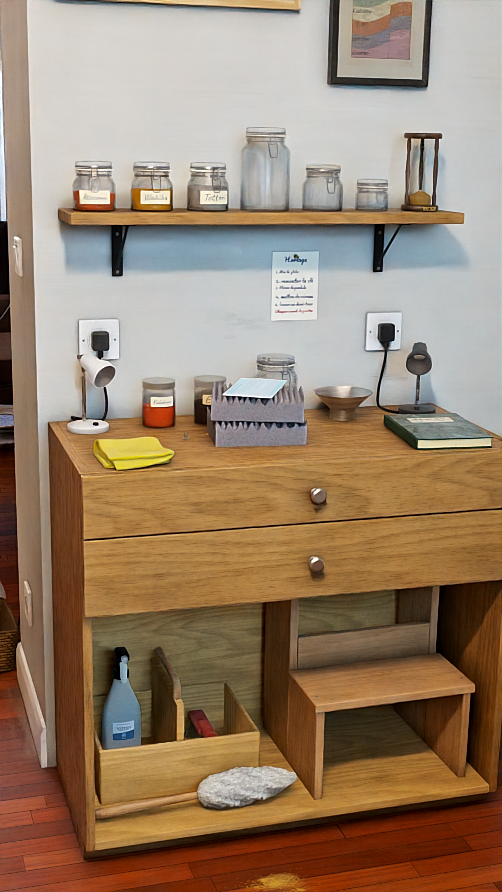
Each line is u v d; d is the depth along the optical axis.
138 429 2.536
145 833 2.425
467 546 2.447
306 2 2.537
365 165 2.659
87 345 2.570
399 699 2.550
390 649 2.725
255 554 2.318
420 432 2.456
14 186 2.769
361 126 2.635
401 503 2.381
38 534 2.697
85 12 2.418
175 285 2.602
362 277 2.719
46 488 2.629
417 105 2.660
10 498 4.823
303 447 2.413
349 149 2.640
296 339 2.710
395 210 2.616
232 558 2.306
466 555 2.452
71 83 2.442
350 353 2.755
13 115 2.709
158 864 2.424
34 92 2.426
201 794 2.494
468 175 2.733
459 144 2.709
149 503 2.232
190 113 2.524
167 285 2.597
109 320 2.571
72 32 2.420
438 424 2.528
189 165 2.549
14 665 3.280
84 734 2.329
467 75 2.676
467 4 2.637
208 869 2.410
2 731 2.950
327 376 2.753
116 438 2.458
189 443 2.428
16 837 2.508
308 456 2.346
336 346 2.741
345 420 2.648
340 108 2.612
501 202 2.772
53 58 2.421
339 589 2.388
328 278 2.697
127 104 2.483
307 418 2.662
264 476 2.284
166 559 2.268
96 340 2.548
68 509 2.365
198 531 2.281
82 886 2.349
